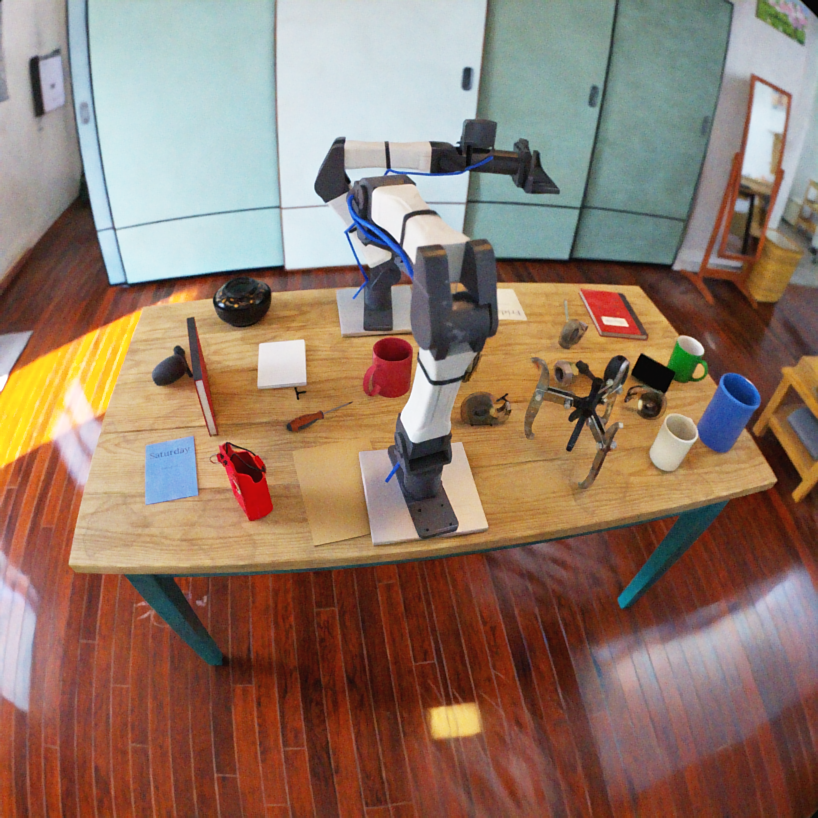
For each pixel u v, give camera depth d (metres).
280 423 1.021
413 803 1.084
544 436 1.031
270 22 1.832
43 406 2.027
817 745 1.024
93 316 2.535
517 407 1.086
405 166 1.002
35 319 2.524
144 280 2.722
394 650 1.424
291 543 0.833
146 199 2.372
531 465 0.976
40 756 0.984
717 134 2.516
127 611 1.418
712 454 1.015
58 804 0.884
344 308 1.281
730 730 1.161
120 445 0.952
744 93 2.270
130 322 2.493
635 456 1.003
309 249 2.772
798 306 3.211
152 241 2.560
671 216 2.952
